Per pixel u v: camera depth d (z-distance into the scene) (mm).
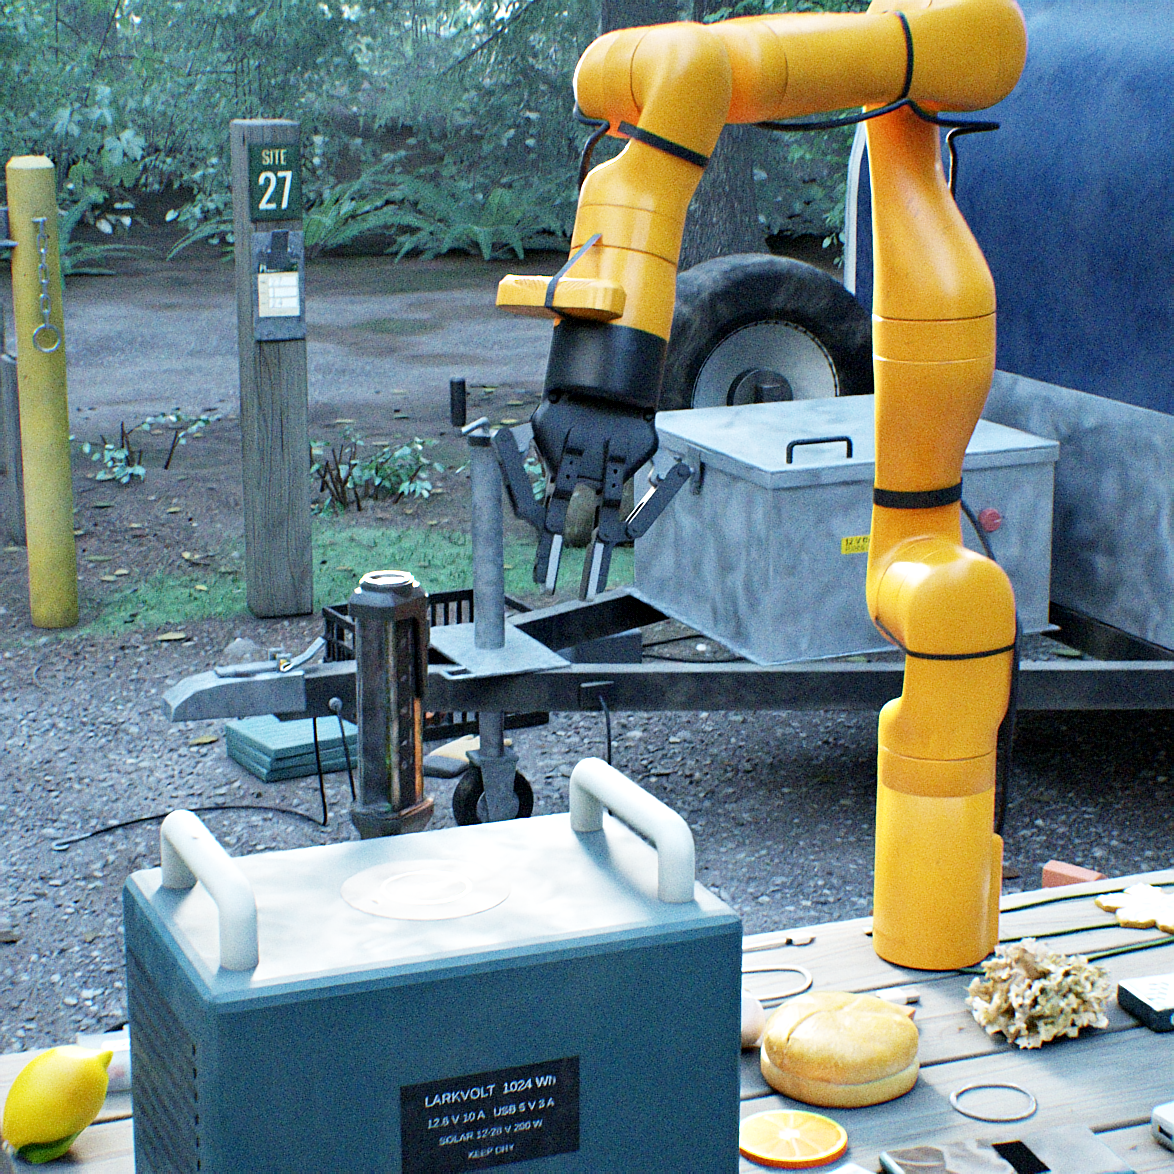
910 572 1925
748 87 1664
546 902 1508
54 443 6112
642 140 1591
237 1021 1381
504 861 1578
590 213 1607
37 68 15079
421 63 25660
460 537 7228
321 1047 1404
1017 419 4933
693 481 4667
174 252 14067
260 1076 1393
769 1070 1772
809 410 4958
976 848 1964
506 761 4613
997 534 4601
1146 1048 1843
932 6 1775
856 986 1955
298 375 6191
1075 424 4747
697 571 4724
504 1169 1467
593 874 1555
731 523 4565
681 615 4803
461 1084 1443
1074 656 5969
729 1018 1504
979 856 1968
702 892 1524
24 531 7129
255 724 5162
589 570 1605
